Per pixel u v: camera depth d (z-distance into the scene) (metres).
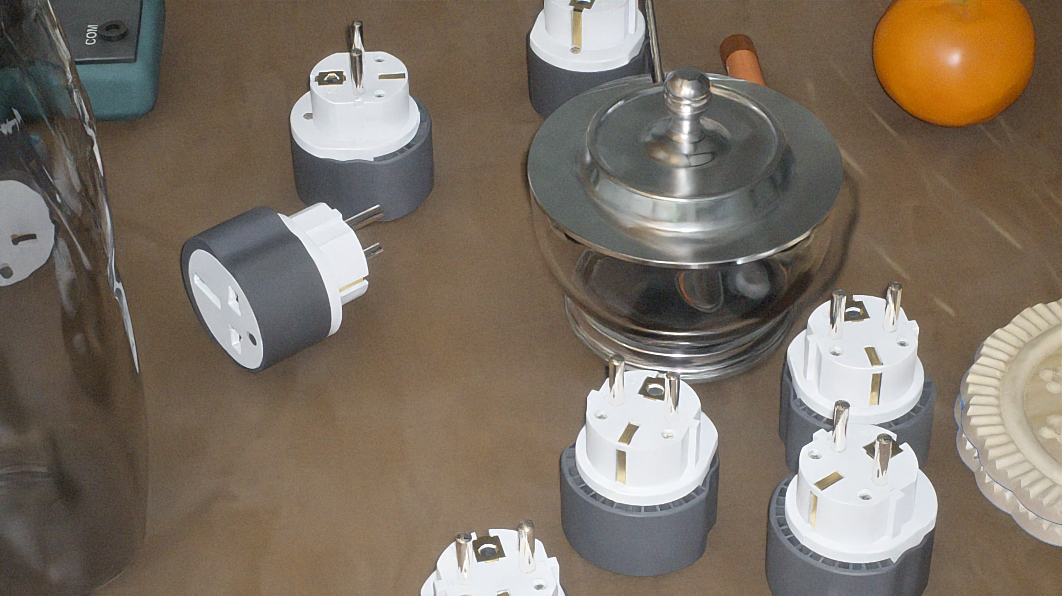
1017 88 0.977
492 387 0.881
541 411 0.872
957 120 0.976
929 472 0.847
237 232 0.868
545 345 0.898
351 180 0.940
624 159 0.854
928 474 0.846
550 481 0.845
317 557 0.820
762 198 0.844
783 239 0.835
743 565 0.815
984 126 0.996
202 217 0.956
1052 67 1.026
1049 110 1.003
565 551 0.821
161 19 1.027
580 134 0.880
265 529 0.830
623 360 0.789
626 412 0.797
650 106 0.877
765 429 0.864
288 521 0.832
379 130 0.934
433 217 0.955
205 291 0.886
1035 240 0.941
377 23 1.055
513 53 1.037
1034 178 0.970
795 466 0.843
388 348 0.898
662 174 0.847
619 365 0.788
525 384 0.882
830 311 0.816
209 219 0.955
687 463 0.802
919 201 0.959
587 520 0.804
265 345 0.862
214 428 0.867
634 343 0.878
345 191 0.943
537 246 0.941
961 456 0.852
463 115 1.004
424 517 0.833
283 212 0.958
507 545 0.753
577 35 0.978
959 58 0.960
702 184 0.843
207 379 0.886
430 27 1.052
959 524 0.828
